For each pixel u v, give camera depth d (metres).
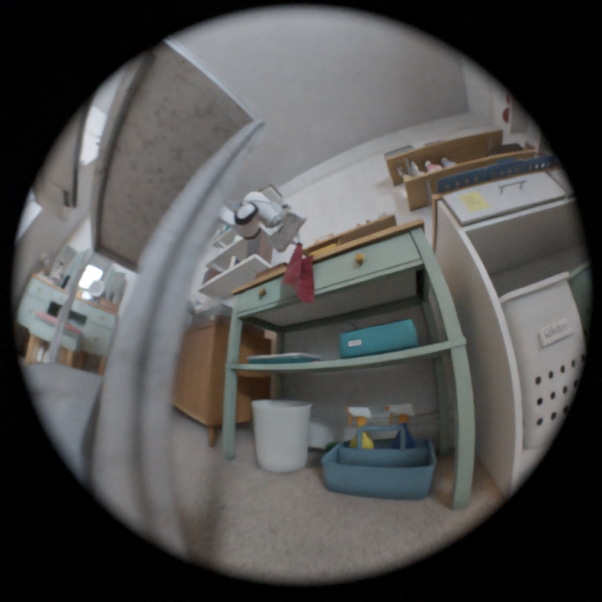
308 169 1.852
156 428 0.064
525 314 0.219
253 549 0.111
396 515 0.178
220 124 0.289
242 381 0.826
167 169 0.366
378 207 1.073
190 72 0.141
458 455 0.193
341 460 0.433
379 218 0.899
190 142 0.314
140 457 0.051
